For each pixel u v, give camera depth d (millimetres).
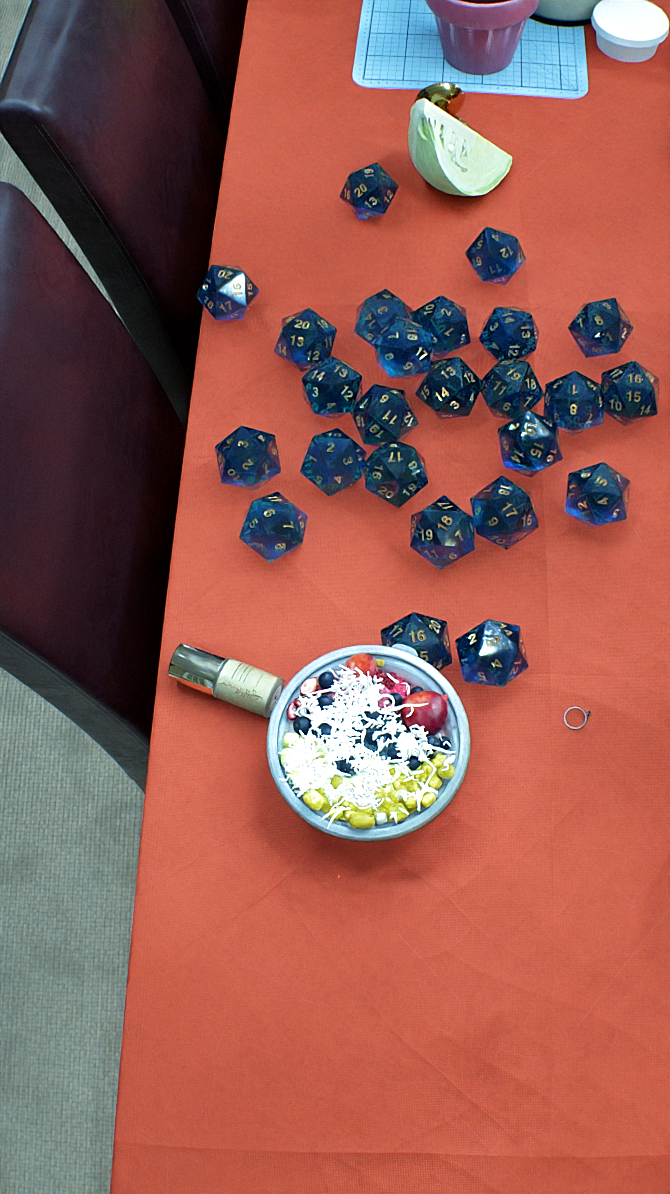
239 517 1007
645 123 1196
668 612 934
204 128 1360
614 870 844
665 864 842
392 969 826
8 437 867
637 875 841
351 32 1301
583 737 894
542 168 1171
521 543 974
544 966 817
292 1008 819
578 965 815
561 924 830
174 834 885
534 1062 786
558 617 941
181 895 863
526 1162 754
